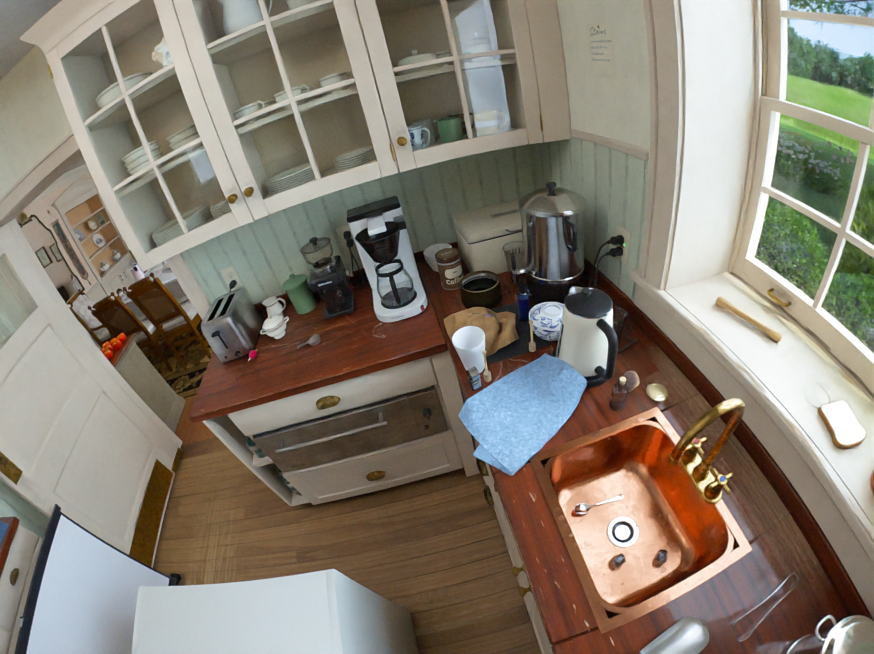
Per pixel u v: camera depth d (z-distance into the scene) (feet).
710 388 2.497
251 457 4.816
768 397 1.846
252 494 6.223
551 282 3.590
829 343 1.873
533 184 4.922
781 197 2.015
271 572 4.968
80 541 3.204
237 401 3.773
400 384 4.139
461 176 4.671
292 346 4.349
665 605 1.576
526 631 3.786
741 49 1.537
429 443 4.967
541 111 3.308
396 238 3.764
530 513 2.284
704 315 2.557
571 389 2.867
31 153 2.649
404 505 5.609
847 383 1.646
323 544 5.276
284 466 4.716
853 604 0.927
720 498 1.907
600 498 2.729
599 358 2.823
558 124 3.422
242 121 2.806
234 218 3.378
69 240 10.586
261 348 4.474
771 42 1.428
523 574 2.981
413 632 4.005
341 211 4.641
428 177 4.589
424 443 4.944
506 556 4.658
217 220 3.338
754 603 1.344
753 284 2.643
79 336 4.957
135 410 6.166
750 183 2.261
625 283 3.545
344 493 5.416
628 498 2.658
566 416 2.755
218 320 4.034
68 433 4.206
